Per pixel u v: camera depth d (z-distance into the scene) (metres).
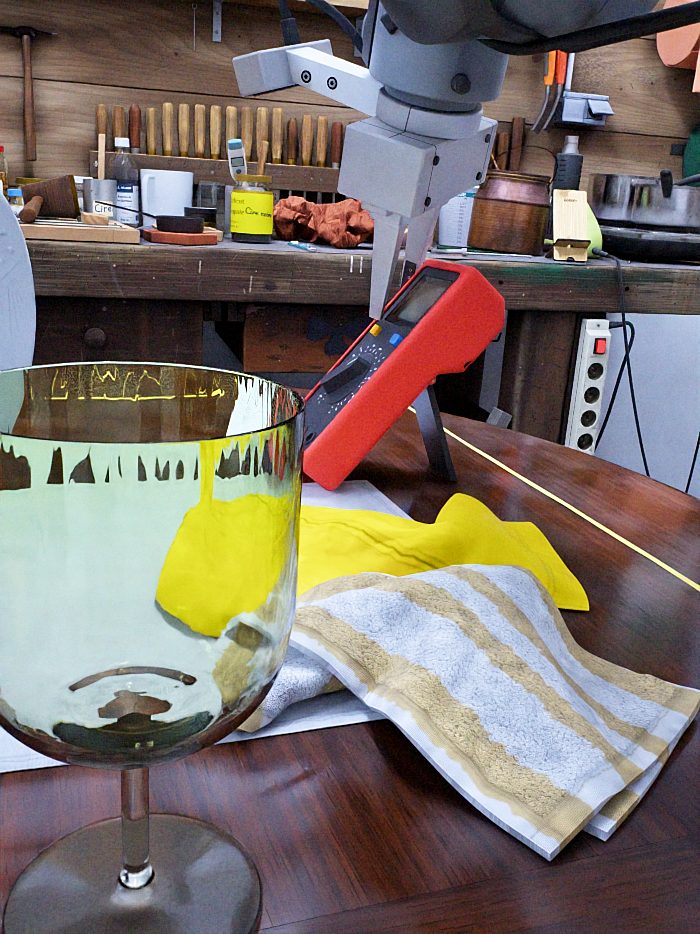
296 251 1.747
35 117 2.075
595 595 0.488
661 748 0.340
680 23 0.427
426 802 0.313
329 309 1.838
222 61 2.146
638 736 0.346
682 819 0.313
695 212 2.096
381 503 0.608
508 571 0.408
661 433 2.843
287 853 0.285
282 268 1.741
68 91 2.077
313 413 0.654
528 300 1.903
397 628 0.379
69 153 2.117
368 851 0.288
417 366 0.609
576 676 0.377
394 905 0.267
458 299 0.603
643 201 2.126
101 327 1.727
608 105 2.369
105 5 2.044
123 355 1.754
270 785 0.316
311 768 0.327
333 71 0.609
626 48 2.404
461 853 0.289
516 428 2.014
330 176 2.250
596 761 0.318
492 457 0.737
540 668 0.355
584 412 2.018
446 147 0.577
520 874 0.282
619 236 2.124
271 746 0.338
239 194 1.830
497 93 0.574
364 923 0.259
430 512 0.599
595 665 0.395
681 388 2.811
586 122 2.388
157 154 2.170
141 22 2.074
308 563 0.493
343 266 1.773
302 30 2.173
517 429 2.015
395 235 0.619
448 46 0.535
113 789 0.309
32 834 0.286
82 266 1.641
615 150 2.485
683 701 0.371
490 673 0.346
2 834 0.285
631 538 0.576
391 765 0.332
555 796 0.307
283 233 2.013
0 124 2.060
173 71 2.124
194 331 1.777
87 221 1.711
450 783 0.315
